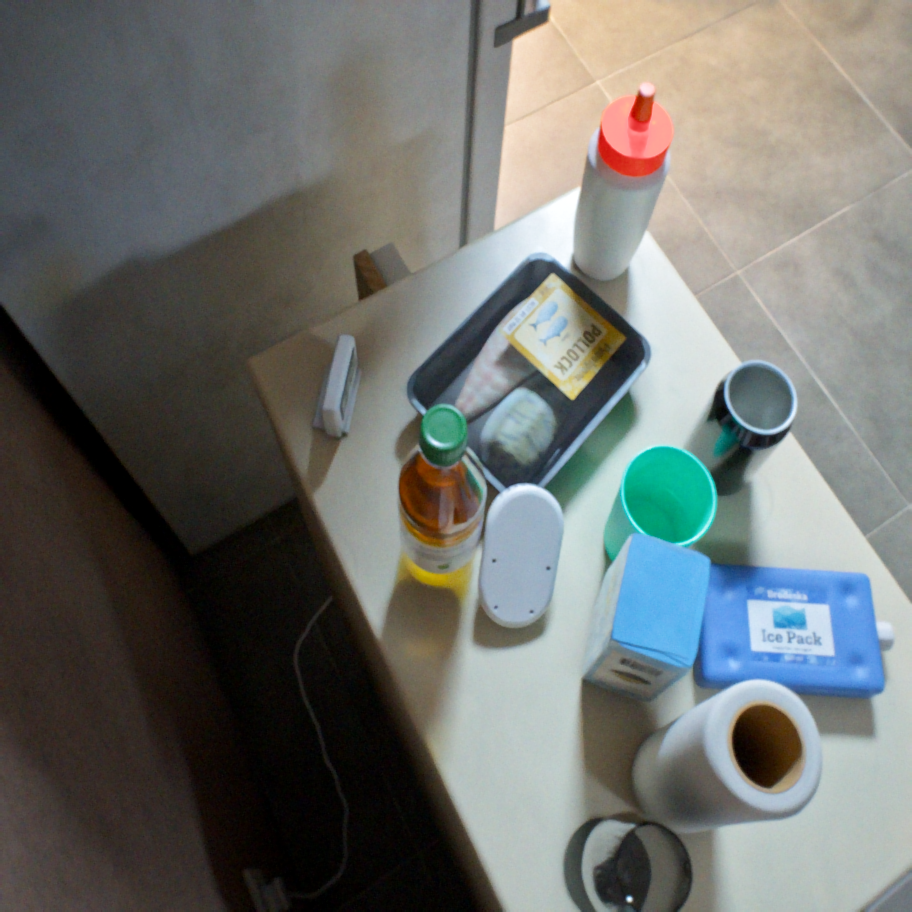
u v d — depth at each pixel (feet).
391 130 3.385
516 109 7.047
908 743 2.248
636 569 1.953
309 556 5.568
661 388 2.620
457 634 2.317
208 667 4.970
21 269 2.908
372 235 3.845
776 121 7.090
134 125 2.715
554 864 2.112
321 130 3.177
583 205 2.519
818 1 7.632
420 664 2.284
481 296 2.724
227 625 5.383
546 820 2.149
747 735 1.814
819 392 6.145
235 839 3.583
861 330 6.353
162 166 2.901
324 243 3.700
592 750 2.216
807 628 2.256
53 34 2.348
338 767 5.089
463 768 2.189
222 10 2.574
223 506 5.091
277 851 4.492
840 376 6.200
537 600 2.282
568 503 2.470
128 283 3.237
